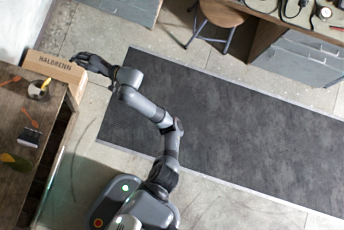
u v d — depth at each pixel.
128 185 2.367
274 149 2.773
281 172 2.755
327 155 2.816
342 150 2.835
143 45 2.767
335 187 2.788
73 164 2.590
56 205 2.540
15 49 2.258
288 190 2.743
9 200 1.796
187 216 2.633
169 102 2.728
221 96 2.782
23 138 1.811
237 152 2.736
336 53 2.238
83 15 2.744
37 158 1.838
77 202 2.559
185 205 2.642
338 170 2.810
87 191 2.576
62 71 2.388
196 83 2.772
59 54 2.684
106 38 2.741
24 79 1.883
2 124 1.841
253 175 2.727
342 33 2.123
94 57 1.615
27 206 2.460
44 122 1.866
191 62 2.792
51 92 1.890
